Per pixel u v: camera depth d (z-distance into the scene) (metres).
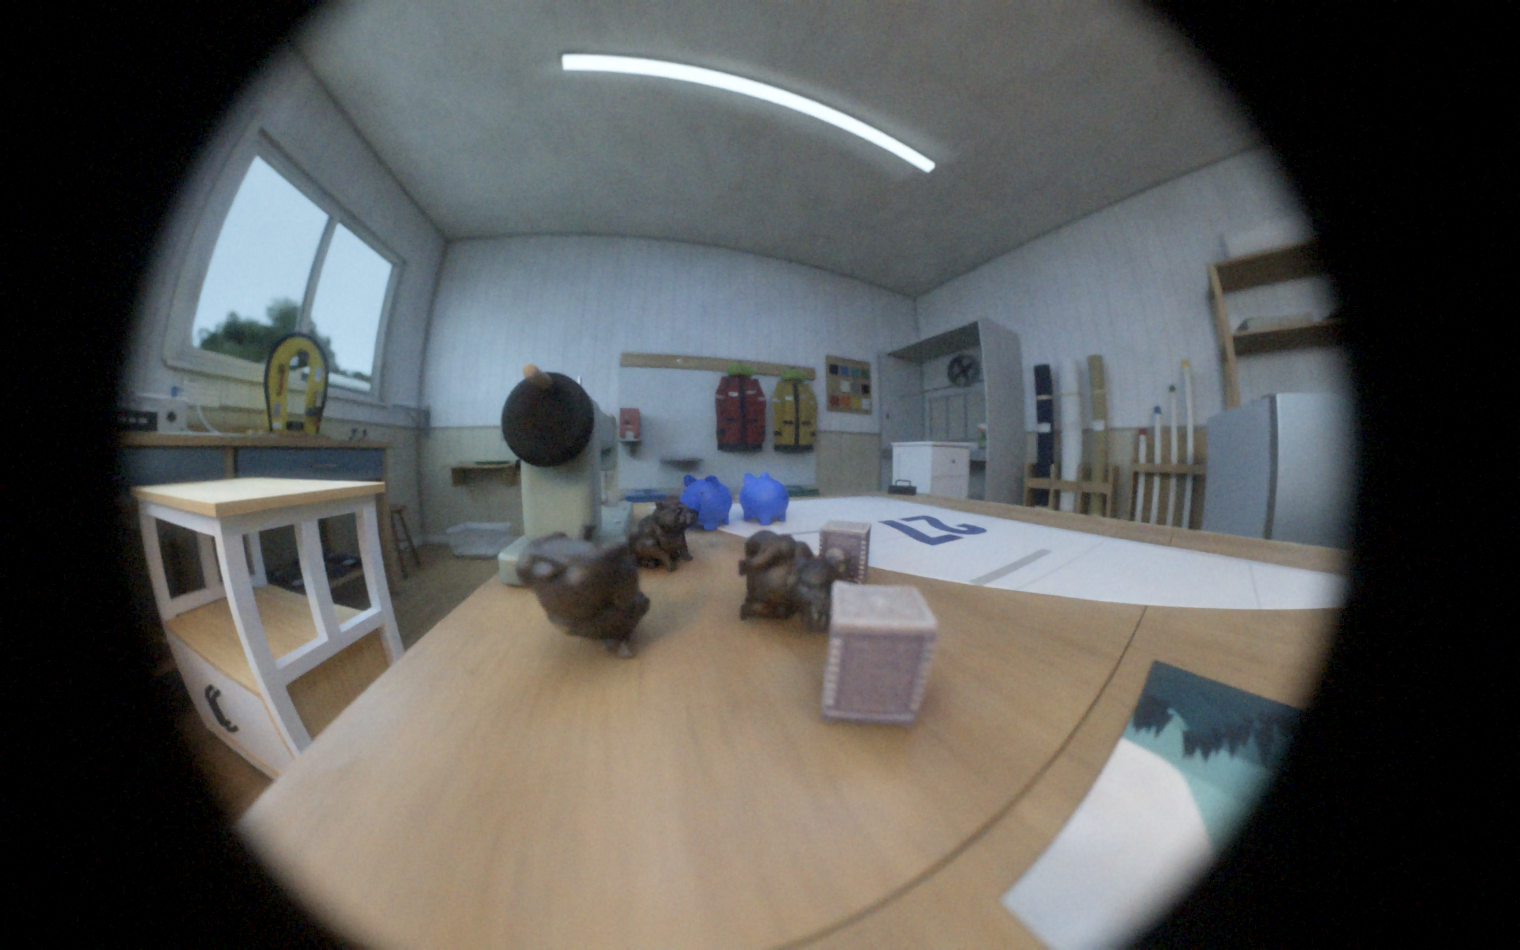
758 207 2.140
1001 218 1.742
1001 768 0.100
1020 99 0.743
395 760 0.081
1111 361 1.437
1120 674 0.124
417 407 1.944
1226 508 0.417
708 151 1.556
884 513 0.889
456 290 2.002
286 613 0.319
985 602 0.299
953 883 0.051
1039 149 0.997
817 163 1.628
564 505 0.390
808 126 1.324
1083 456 1.726
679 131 1.375
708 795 0.115
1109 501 1.363
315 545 0.311
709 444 2.741
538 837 0.075
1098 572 0.299
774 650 0.257
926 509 0.925
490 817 0.076
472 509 2.157
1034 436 2.160
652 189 1.888
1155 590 0.204
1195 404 0.870
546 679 0.193
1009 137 1.015
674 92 1.088
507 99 0.889
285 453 0.528
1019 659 0.188
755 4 0.597
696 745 0.150
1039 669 0.168
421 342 1.893
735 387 2.665
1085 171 0.967
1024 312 2.110
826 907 0.054
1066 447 1.729
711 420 2.738
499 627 0.250
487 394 2.168
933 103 0.982
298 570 0.672
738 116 1.277
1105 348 1.466
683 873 0.071
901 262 2.727
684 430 2.672
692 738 0.156
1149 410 1.196
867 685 0.160
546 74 0.819
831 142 1.430
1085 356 1.638
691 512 0.471
